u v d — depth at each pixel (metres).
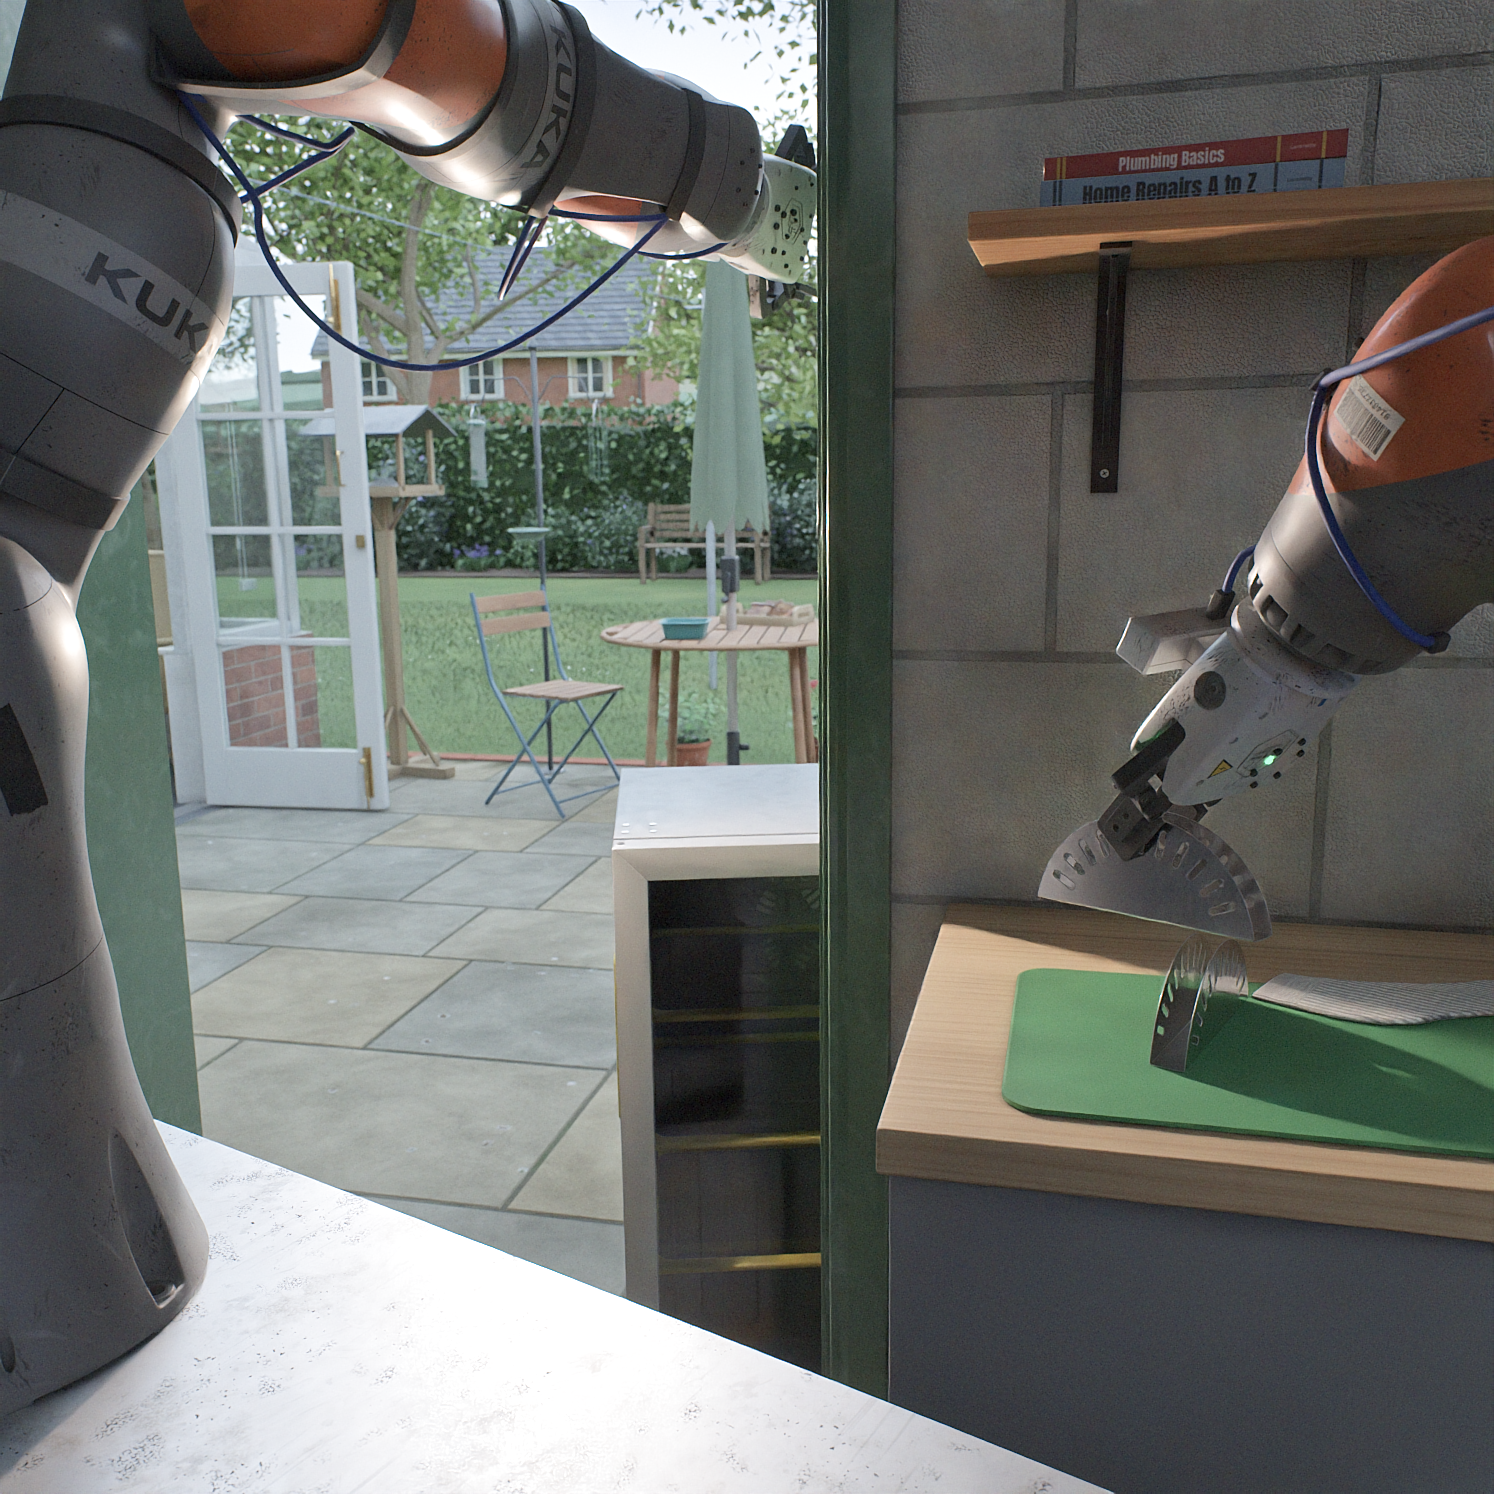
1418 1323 0.805
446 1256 0.838
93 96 0.731
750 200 1.103
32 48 0.744
